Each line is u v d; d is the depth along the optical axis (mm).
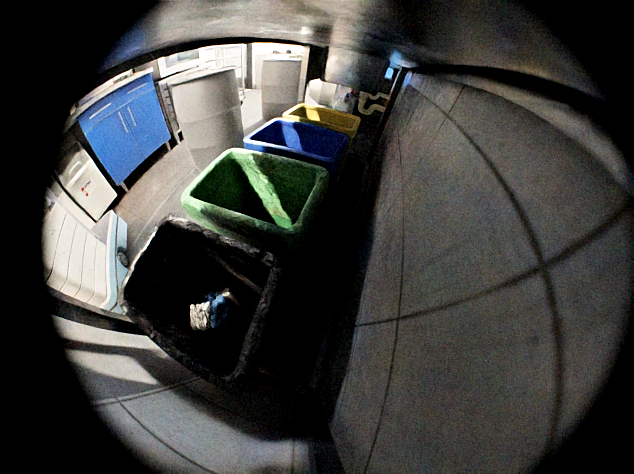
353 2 53
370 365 246
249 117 1588
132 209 671
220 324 368
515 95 64
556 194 52
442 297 152
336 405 304
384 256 381
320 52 704
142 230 644
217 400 227
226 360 278
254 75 2148
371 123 1607
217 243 303
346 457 145
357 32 158
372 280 412
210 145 801
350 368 329
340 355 450
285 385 414
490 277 101
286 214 705
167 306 326
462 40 55
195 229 299
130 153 593
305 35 264
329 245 938
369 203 838
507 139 96
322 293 794
